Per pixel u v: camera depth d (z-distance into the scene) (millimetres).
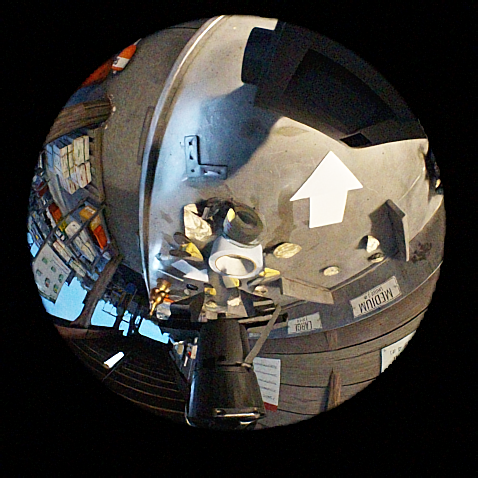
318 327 412
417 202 140
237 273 290
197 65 87
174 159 173
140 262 2480
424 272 130
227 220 176
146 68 456
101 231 1643
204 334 108
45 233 1340
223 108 126
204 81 102
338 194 179
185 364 1280
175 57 437
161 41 282
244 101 119
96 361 547
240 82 103
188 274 414
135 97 623
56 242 698
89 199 1400
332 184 171
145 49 301
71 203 1512
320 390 206
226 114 131
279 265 327
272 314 144
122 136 847
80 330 824
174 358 2022
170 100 112
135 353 1914
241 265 305
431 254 118
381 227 228
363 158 135
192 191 208
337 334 352
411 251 207
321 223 222
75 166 726
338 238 246
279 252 253
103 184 1211
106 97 538
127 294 3954
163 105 110
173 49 377
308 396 215
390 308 220
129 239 1931
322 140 135
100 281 1798
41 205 1867
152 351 3009
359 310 306
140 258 2343
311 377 292
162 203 230
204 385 50
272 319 129
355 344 278
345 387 139
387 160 121
